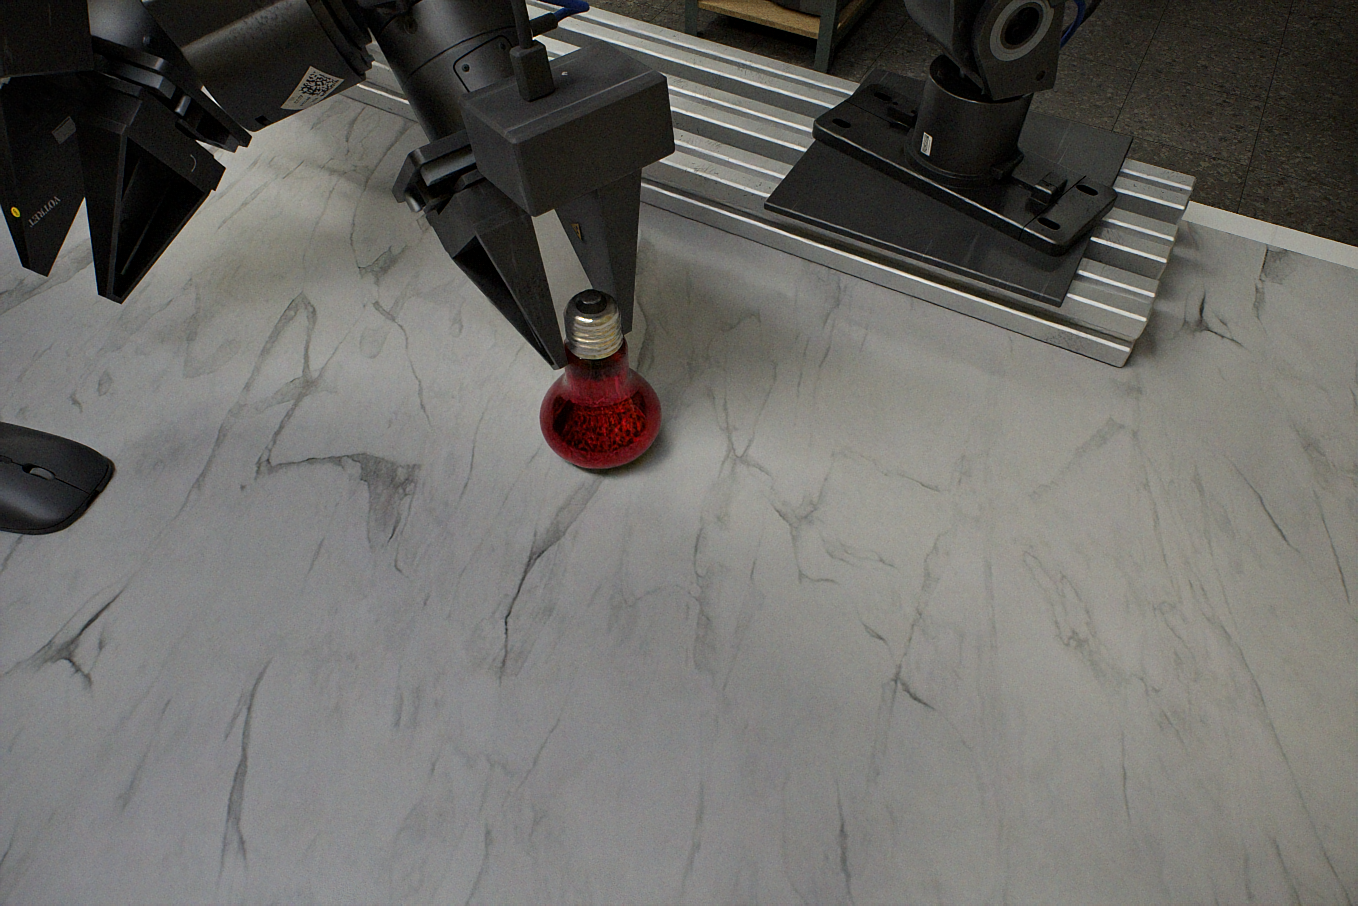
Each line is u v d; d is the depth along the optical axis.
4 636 0.434
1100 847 0.383
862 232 0.563
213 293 0.585
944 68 0.554
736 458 0.509
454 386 0.539
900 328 0.577
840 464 0.507
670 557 0.467
